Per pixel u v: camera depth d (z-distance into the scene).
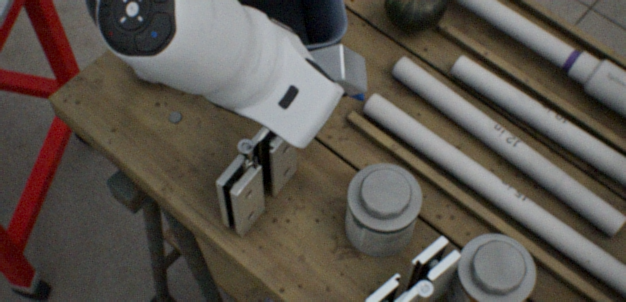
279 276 0.888
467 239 0.912
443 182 0.931
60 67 1.554
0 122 1.850
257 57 0.698
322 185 0.940
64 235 1.724
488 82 0.981
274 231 0.912
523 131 0.980
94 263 1.696
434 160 0.943
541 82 1.012
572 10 2.030
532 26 1.007
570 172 0.954
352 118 0.969
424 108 0.992
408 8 0.994
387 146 0.953
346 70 0.769
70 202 1.760
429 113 0.988
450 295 0.869
